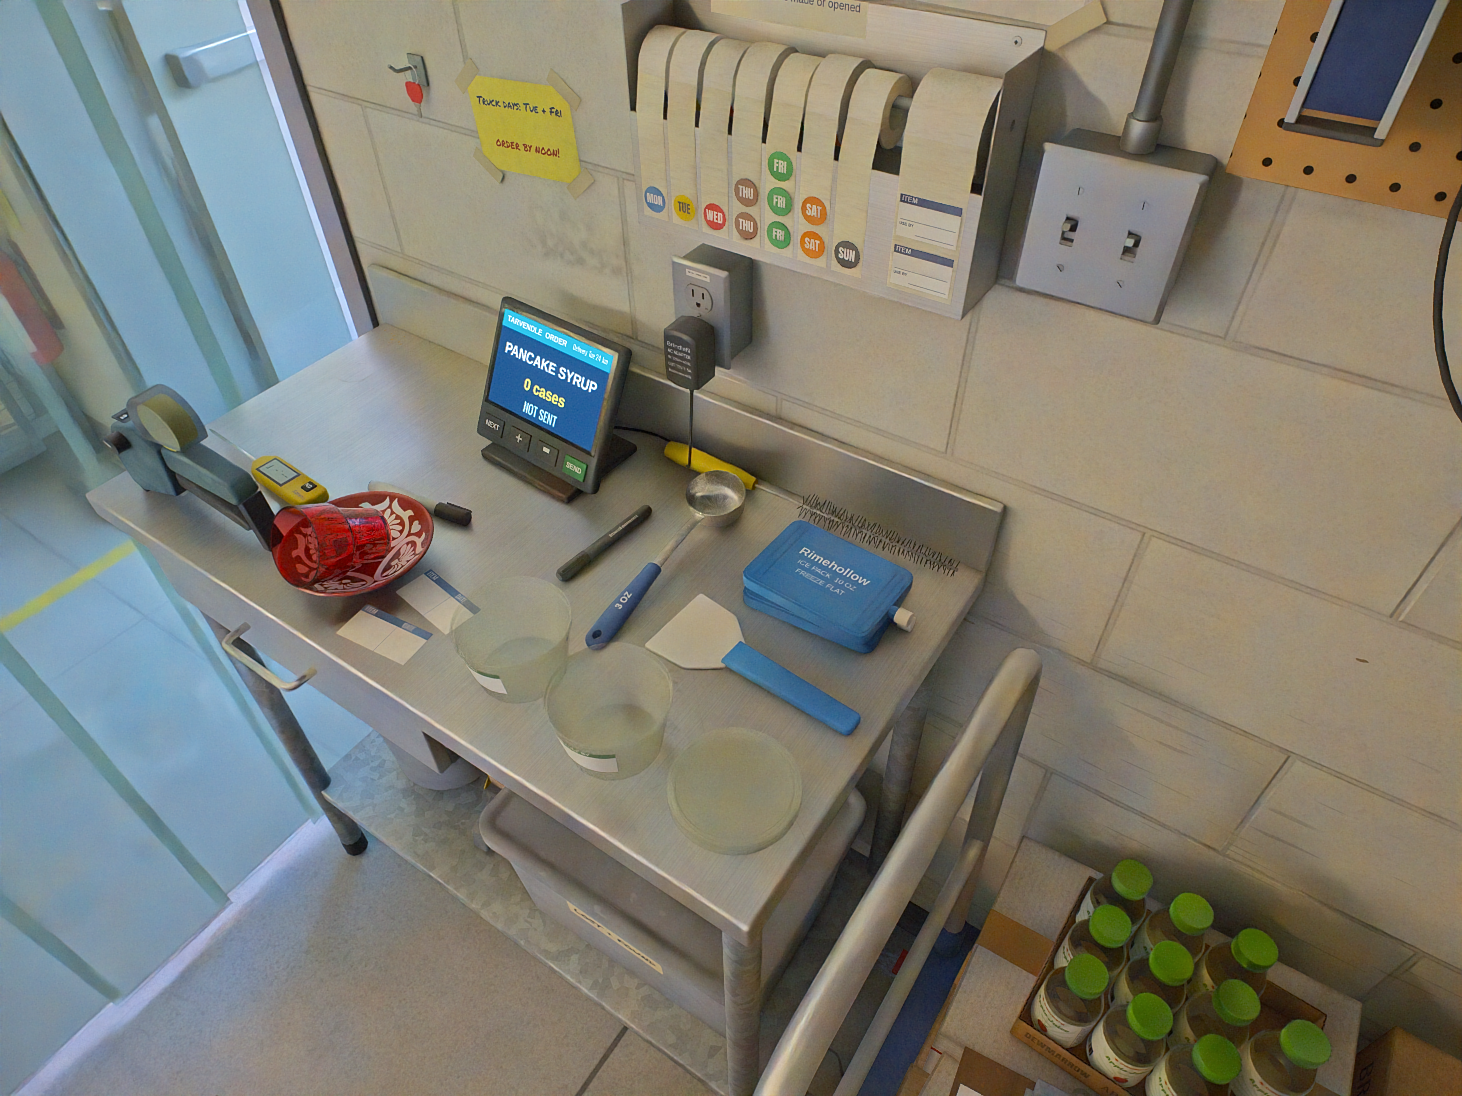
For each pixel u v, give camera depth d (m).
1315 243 0.655
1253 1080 0.894
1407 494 0.720
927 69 0.731
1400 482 0.718
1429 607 0.763
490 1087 1.460
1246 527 0.813
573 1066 1.479
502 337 1.106
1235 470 0.788
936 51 0.719
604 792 0.814
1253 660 0.890
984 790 1.076
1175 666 0.948
